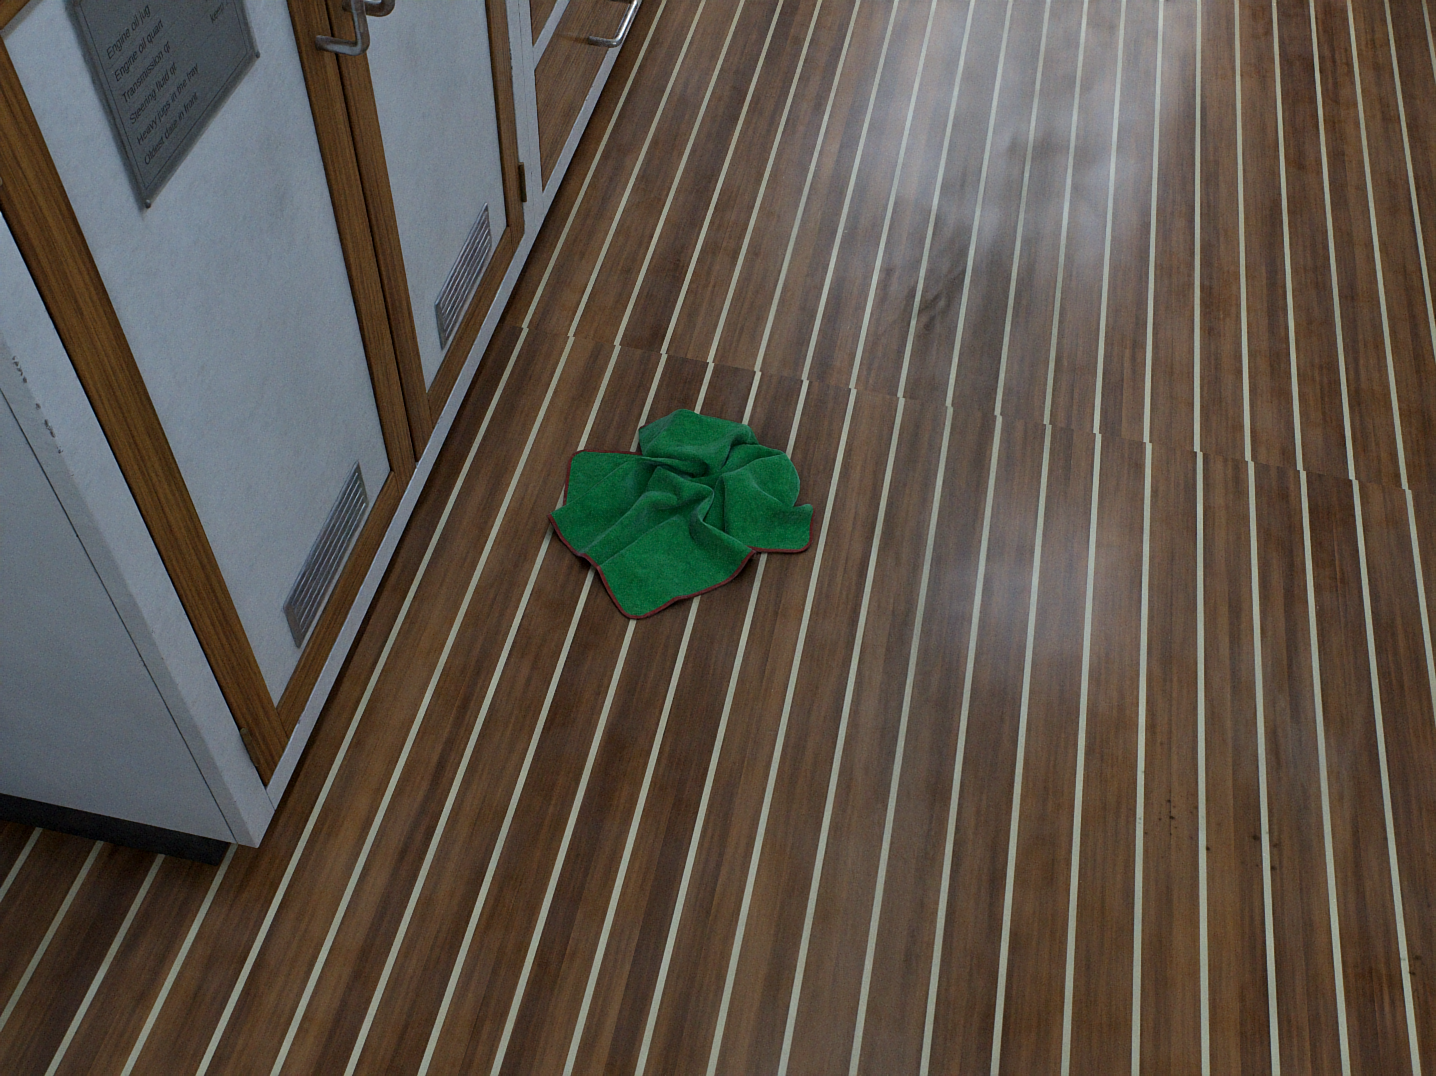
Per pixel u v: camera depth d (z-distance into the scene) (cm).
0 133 65.9
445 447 150.6
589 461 150.0
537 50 149.3
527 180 155.0
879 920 119.7
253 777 110.8
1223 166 187.3
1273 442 156.5
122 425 81.2
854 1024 114.2
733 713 131.7
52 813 118.2
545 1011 113.7
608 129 186.5
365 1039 111.7
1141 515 149.1
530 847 122.4
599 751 128.5
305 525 112.1
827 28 203.6
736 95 192.5
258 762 110.1
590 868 121.4
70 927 116.3
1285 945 120.2
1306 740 132.8
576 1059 111.4
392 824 123.2
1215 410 159.2
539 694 132.0
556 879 120.7
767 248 173.1
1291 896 122.9
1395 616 142.3
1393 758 132.1
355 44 95.9
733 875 121.6
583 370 158.7
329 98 100.3
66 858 120.0
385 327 120.1
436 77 121.9
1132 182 184.4
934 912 120.4
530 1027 112.8
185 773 105.9
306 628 115.7
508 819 123.9
